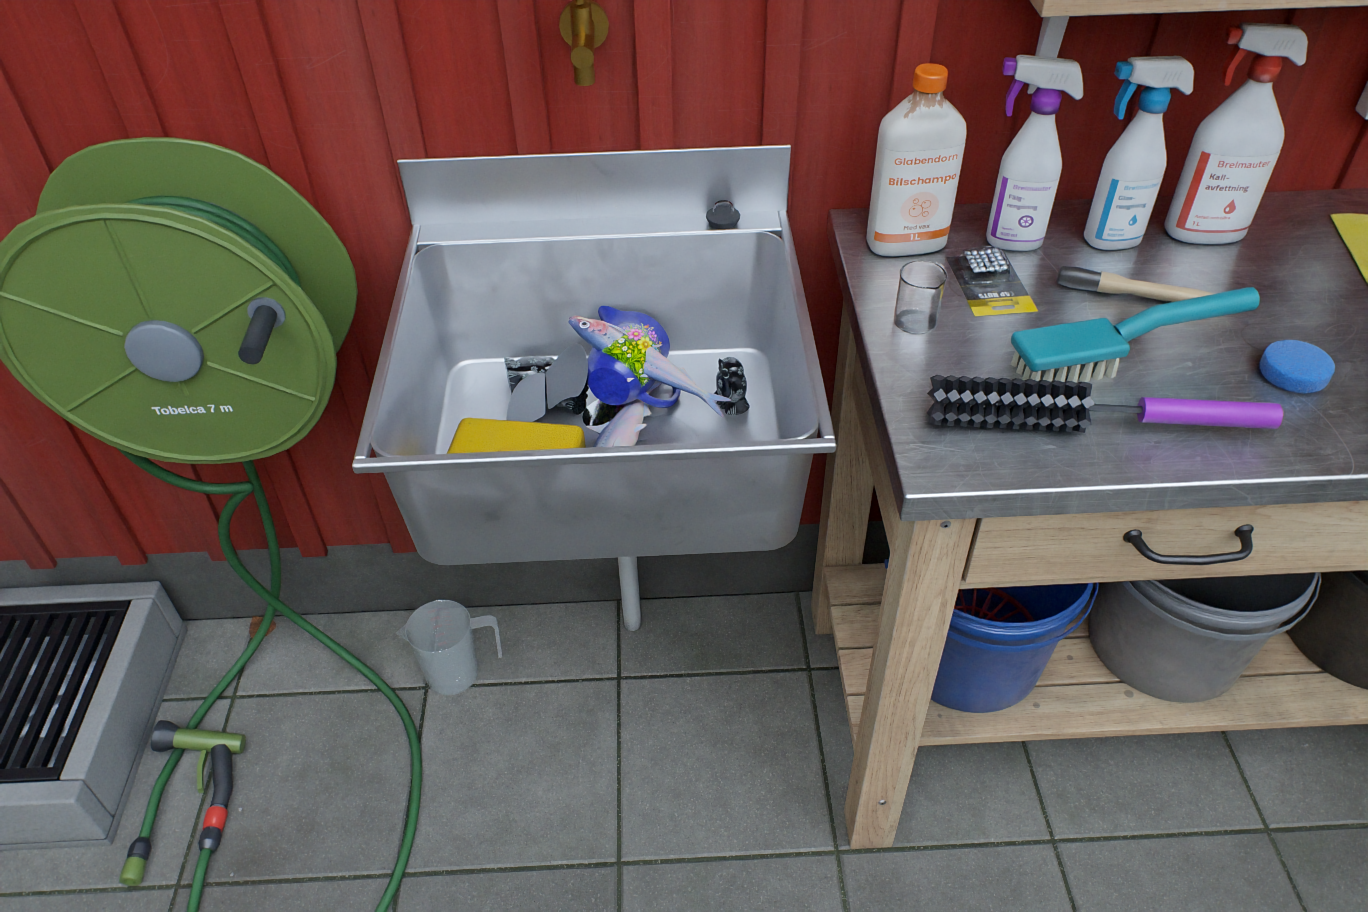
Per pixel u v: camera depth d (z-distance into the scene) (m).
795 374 1.335
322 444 1.796
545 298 1.518
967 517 1.130
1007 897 1.691
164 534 1.932
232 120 1.390
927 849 1.752
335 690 1.991
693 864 1.738
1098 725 1.668
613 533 1.273
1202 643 1.568
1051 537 1.213
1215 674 1.627
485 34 1.326
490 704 1.959
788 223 1.473
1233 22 1.358
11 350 1.322
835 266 1.591
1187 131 1.462
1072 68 1.254
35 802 1.673
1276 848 1.744
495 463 1.154
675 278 1.506
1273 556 1.255
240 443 1.449
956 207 1.497
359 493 1.881
